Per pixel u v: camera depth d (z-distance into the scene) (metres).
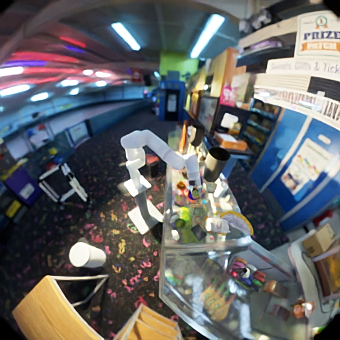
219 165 0.763
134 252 1.108
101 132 4.589
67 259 0.808
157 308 0.581
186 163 0.574
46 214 1.212
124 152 3.095
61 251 0.859
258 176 2.142
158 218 1.540
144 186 1.038
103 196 1.780
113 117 5.660
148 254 1.107
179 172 1.472
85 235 1.157
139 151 0.808
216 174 0.847
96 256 0.815
